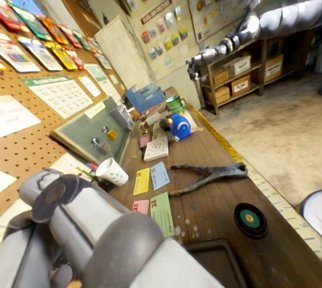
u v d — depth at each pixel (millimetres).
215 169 277
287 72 1631
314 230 157
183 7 1480
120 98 1122
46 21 578
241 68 1592
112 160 421
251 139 1280
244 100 1897
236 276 154
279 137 1145
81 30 988
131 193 374
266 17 327
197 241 207
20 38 418
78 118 480
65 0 906
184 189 276
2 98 323
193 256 193
